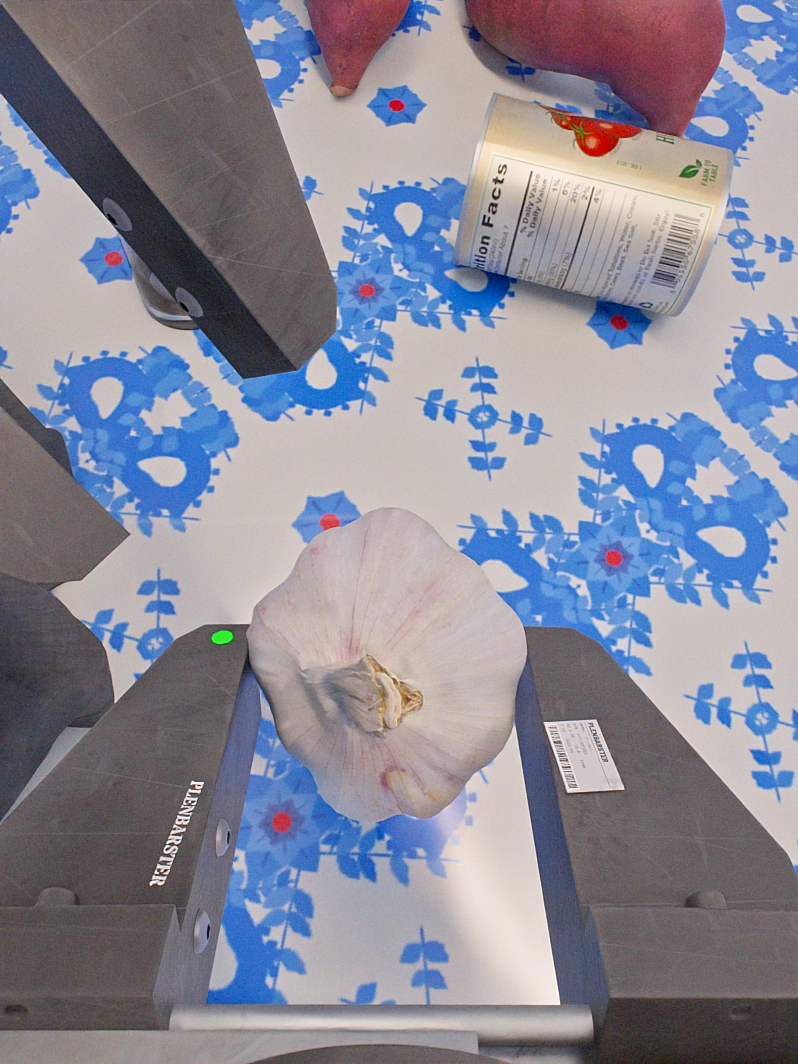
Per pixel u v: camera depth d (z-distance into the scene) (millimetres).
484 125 395
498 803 360
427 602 160
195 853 133
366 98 506
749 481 423
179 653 174
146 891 128
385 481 413
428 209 477
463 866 350
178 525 399
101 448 411
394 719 128
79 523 131
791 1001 109
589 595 396
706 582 402
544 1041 117
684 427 433
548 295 459
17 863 132
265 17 527
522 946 340
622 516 412
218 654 174
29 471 127
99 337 435
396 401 430
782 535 413
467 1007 119
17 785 337
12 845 134
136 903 126
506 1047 124
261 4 531
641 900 128
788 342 456
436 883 347
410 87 511
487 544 403
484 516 409
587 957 121
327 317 149
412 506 409
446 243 469
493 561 400
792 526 415
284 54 516
